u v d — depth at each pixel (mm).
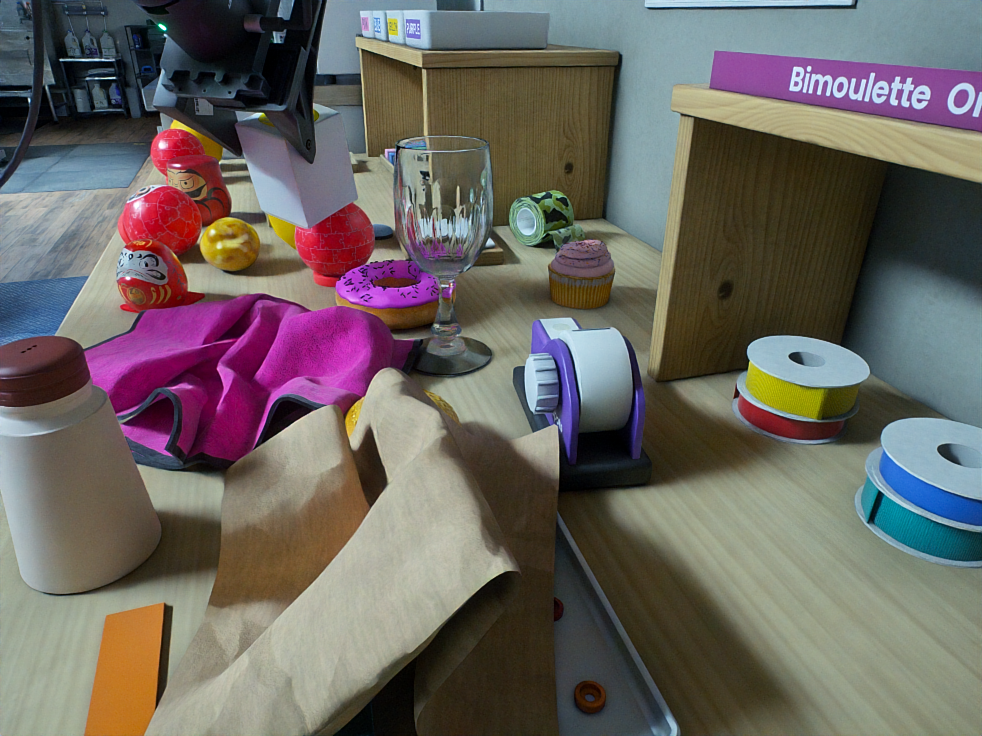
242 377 476
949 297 452
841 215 483
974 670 282
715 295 481
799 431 429
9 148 5602
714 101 387
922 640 295
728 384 499
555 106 819
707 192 443
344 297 572
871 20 482
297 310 506
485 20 773
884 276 499
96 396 308
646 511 370
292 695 224
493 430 441
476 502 240
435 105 778
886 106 290
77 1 7051
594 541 349
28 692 269
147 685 269
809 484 393
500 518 344
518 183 848
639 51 776
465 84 778
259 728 223
